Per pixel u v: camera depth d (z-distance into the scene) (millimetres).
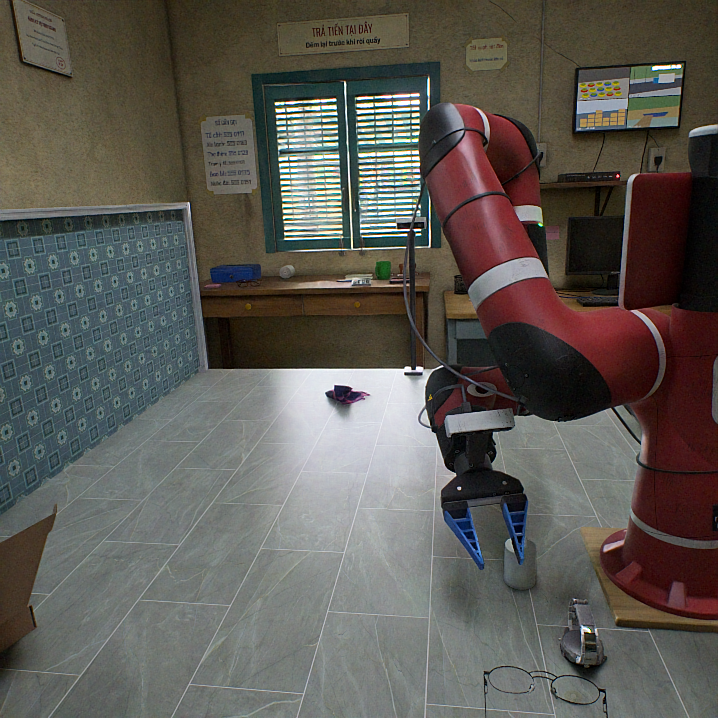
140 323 1635
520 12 2990
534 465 1236
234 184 3387
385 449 1343
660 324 779
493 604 826
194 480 1232
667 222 712
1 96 1958
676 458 775
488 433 806
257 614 826
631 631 766
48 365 1259
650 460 807
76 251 1354
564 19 2976
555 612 806
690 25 2920
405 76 3132
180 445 1412
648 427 817
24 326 1188
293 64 3180
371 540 992
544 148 3116
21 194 2049
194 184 3415
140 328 1635
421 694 683
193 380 1924
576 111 3013
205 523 1065
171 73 3230
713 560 778
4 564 692
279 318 3573
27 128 2082
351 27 3094
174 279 1838
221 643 775
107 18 2599
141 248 1641
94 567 949
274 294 3011
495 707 662
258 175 3359
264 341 3624
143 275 1651
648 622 766
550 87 3066
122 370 1544
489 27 3024
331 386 1805
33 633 807
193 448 1392
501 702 668
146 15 2953
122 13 2725
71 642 787
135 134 2835
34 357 1216
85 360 1387
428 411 939
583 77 2968
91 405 1410
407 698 678
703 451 759
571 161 3149
